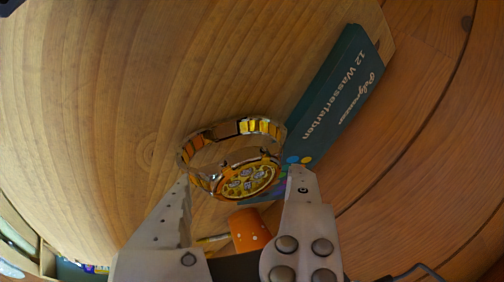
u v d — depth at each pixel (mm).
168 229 52
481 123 81
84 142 94
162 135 127
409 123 174
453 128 119
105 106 89
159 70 95
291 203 55
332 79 139
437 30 126
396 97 193
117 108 95
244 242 237
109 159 115
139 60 84
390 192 181
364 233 195
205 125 139
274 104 155
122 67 81
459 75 108
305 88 157
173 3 72
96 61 69
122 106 96
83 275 578
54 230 123
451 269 67
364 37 120
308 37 121
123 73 84
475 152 87
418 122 163
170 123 123
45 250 370
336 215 241
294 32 114
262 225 264
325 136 198
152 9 68
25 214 73
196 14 82
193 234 286
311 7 103
